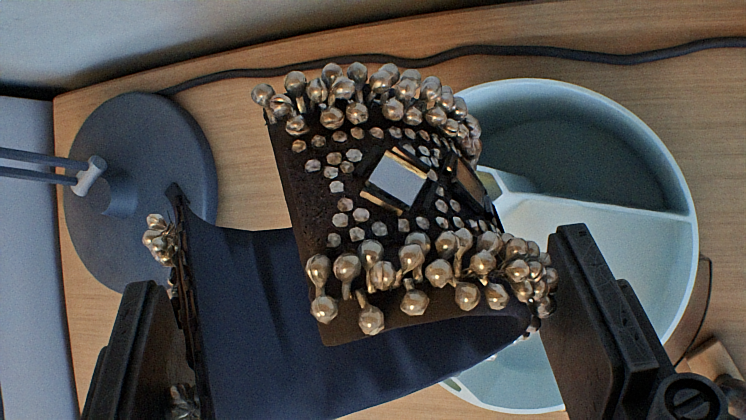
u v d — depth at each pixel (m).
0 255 0.506
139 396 0.100
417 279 0.088
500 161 0.363
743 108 0.316
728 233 0.330
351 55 0.403
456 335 0.138
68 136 0.526
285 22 0.448
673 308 0.254
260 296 0.143
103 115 0.478
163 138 0.453
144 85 0.483
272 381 0.137
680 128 0.333
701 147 0.330
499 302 0.090
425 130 0.109
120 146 0.469
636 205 0.334
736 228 0.328
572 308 0.109
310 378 0.143
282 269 0.149
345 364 0.146
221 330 0.128
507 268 0.092
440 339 0.141
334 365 0.146
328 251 0.089
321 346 0.146
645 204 0.332
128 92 0.491
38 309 0.547
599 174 0.341
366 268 0.086
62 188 0.537
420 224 0.093
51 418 0.558
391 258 0.090
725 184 0.327
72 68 0.511
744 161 0.321
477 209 0.102
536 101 0.296
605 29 0.342
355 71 0.097
